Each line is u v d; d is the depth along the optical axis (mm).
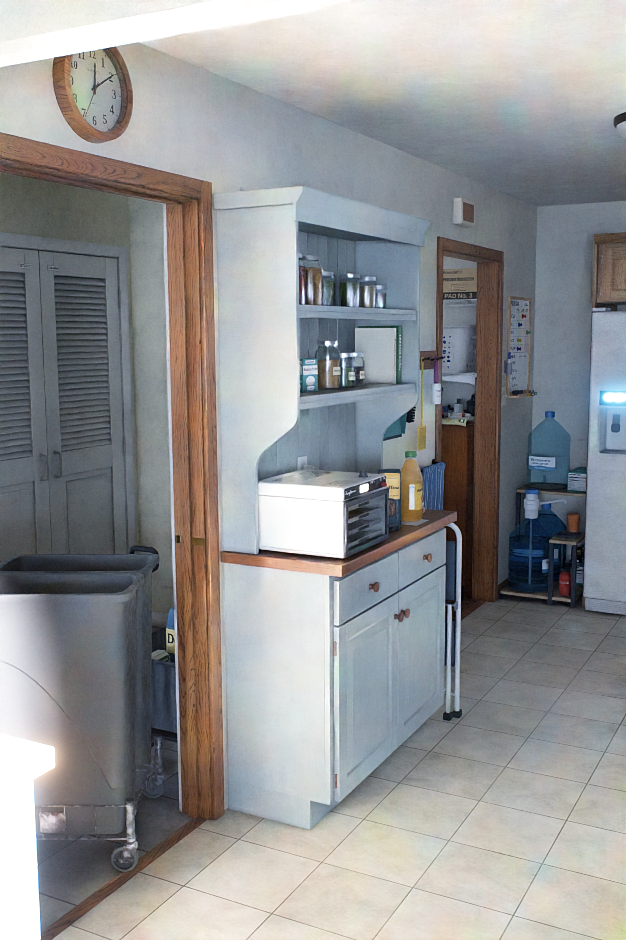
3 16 1777
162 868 3004
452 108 3556
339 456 3960
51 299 4777
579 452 6395
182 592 3233
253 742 3293
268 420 3109
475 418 5868
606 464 5523
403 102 3459
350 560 3101
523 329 6176
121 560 3376
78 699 2900
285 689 3206
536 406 6490
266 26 2598
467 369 5981
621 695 4414
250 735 3295
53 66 2443
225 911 2778
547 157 4558
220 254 3116
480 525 5932
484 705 4305
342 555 3089
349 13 2497
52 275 4773
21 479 4670
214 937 2658
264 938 2652
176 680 3298
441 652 3972
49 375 4795
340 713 3160
